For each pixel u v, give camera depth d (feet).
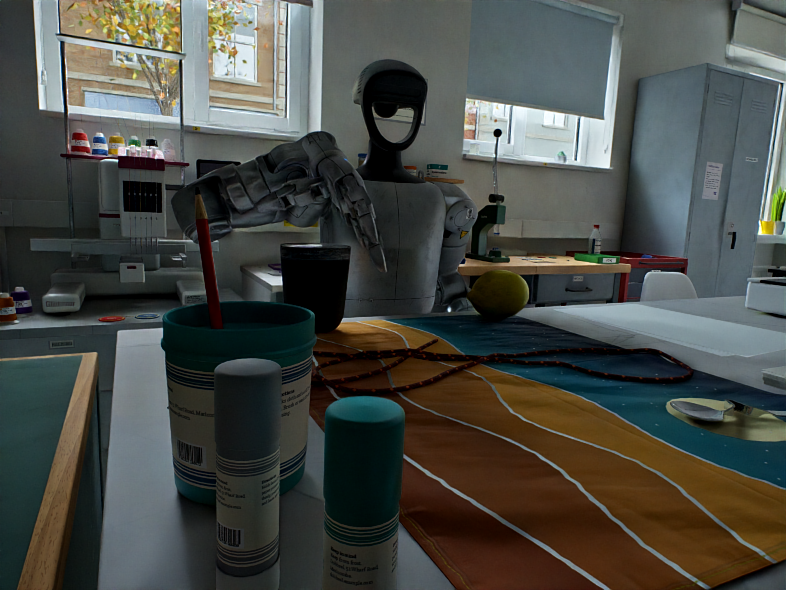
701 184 10.021
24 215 6.510
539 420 1.333
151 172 5.767
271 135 7.733
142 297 6.670
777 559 0.819
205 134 7.425
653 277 8.475
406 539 0.834
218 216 2.377
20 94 6.433
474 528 0.864
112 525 0.836
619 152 11.013
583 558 0.801
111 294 6.428
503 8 9.437
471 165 9.454
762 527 0.904
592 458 1.135
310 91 8.518
